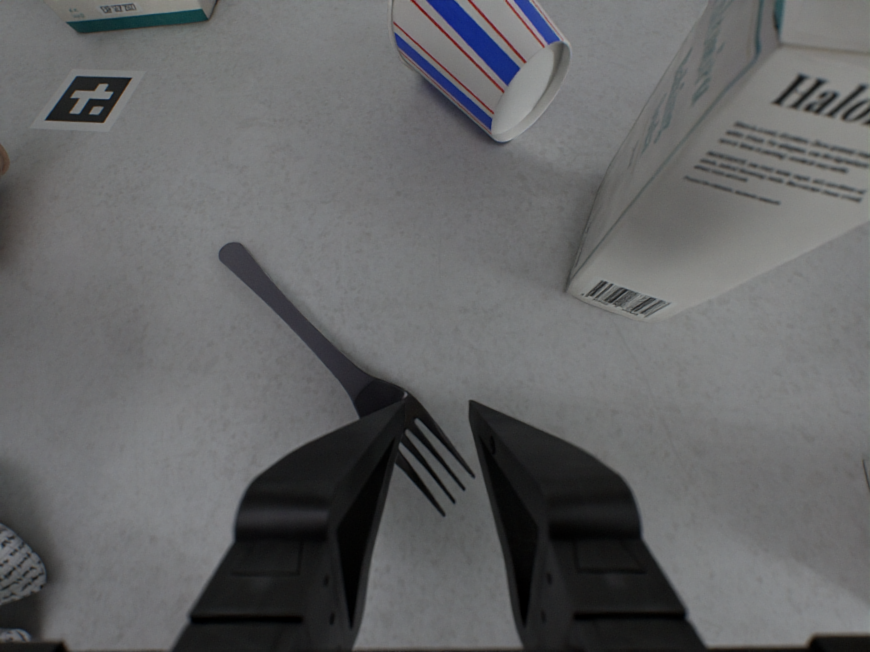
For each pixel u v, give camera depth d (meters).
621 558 0.058
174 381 0.163
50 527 0.142
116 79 0.248
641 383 0.151
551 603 0.061
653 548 0.129
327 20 0.262
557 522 0.062
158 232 0.196
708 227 0.096
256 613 0.051
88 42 0.267
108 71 0.252
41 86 0.250
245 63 0.248
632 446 0.142
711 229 0.097
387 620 0.125
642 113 0.146
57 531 0.141
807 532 0.129
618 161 0.157
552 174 0.197
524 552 0.087
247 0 0.278
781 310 0.160
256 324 0.171
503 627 0.123
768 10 0.065
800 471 0.136
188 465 0.148
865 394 0.145
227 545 0.136
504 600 0.126
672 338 0.158
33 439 0.156
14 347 0.173
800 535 0.128
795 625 0.119
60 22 0.280
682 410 0.147
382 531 0.136
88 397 0.162
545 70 0.182
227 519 0.140
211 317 0.174
